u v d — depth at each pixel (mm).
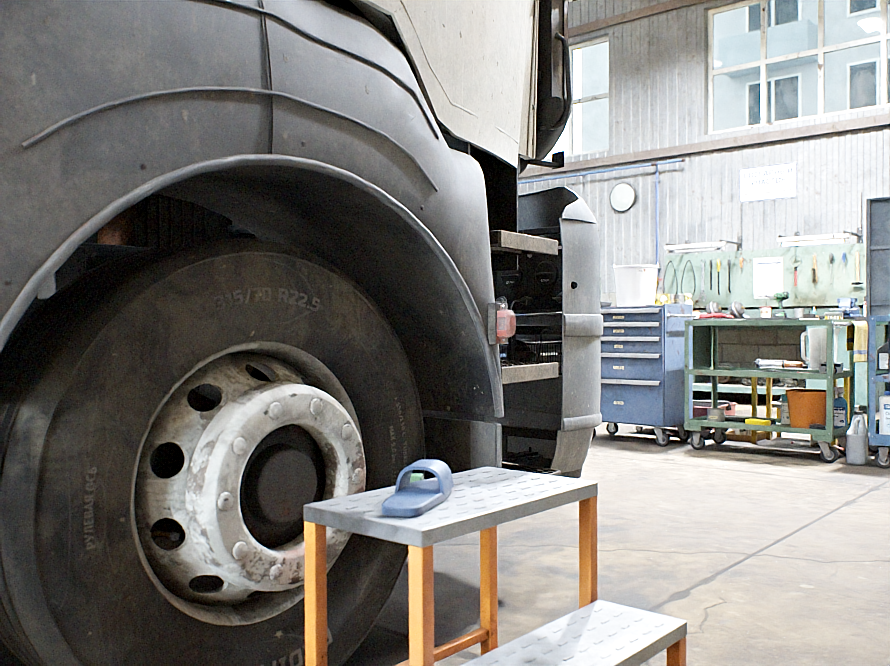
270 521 1693
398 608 2486
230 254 1690
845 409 5248
